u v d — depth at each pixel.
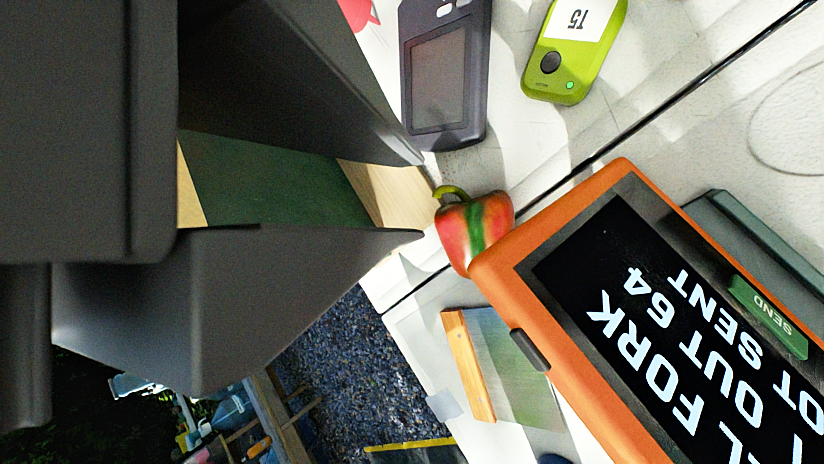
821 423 0.123
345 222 0.312
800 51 0.147
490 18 0.229
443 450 1.522
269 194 0.240
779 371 0.131
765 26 0.154
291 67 0.050
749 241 0.170
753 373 0.125
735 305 0.146
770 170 0.162
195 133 0.213
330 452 2.590
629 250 0.140
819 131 0.149
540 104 0.227
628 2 0.182
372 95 0.064
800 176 0.156
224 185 0.207
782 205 0.162
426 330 0.374
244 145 0.250
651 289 0.131
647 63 0.183
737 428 0.108
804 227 0.159
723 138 0.170
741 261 0.174
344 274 0.053
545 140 0.231
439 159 0.299
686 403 0.106
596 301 0.117
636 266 0.136
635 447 0.093
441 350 0.366
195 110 0.065
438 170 0.303
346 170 0.378
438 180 0.306
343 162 0.378
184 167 0.188
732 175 0.172
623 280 0.128
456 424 0.382
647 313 0.123
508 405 0.309
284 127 0.073
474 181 0.279
